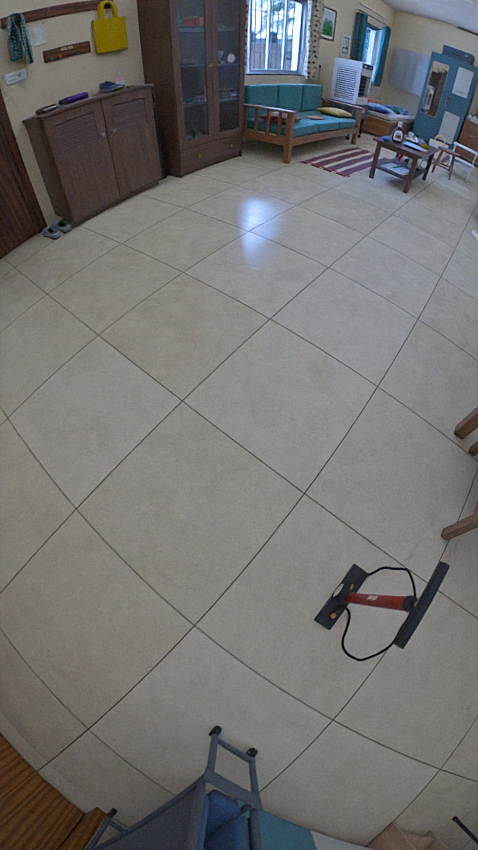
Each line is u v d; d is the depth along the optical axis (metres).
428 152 2.199
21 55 0.856
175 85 1.620
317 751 0.688
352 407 1.306
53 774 0.574
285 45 2.177
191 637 0.902
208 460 1.197
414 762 0.614
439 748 0.627
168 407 1.300
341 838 0.454
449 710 0.707
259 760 0.678
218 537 1.066
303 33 2.121
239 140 2.526
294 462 1.195
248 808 0.412
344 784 0.603
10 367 1.407
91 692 0.780
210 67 1.650
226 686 0.821
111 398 1.319
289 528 1.081
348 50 2.651
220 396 1.325
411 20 2.267
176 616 0.935
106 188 1.965
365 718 0.740
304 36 2.167
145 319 1.531
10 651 0.812
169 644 0.888
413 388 1.357
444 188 2.756
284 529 1.079
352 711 0.759
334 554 1.035
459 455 1.201
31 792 0.447
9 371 1.395
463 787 0.493
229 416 1.283
